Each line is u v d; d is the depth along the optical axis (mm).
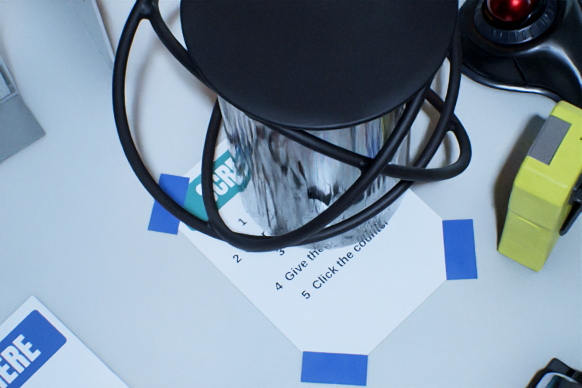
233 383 968
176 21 1083
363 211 940
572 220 930
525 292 985
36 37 1083
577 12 1037
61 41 1081
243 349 978
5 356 980
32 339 984
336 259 1001
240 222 1015
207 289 996
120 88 856
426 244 1002
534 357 967
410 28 796
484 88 1050
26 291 1001
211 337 982
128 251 1010
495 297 985
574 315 977
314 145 788
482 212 1011
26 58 1076
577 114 888
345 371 968
